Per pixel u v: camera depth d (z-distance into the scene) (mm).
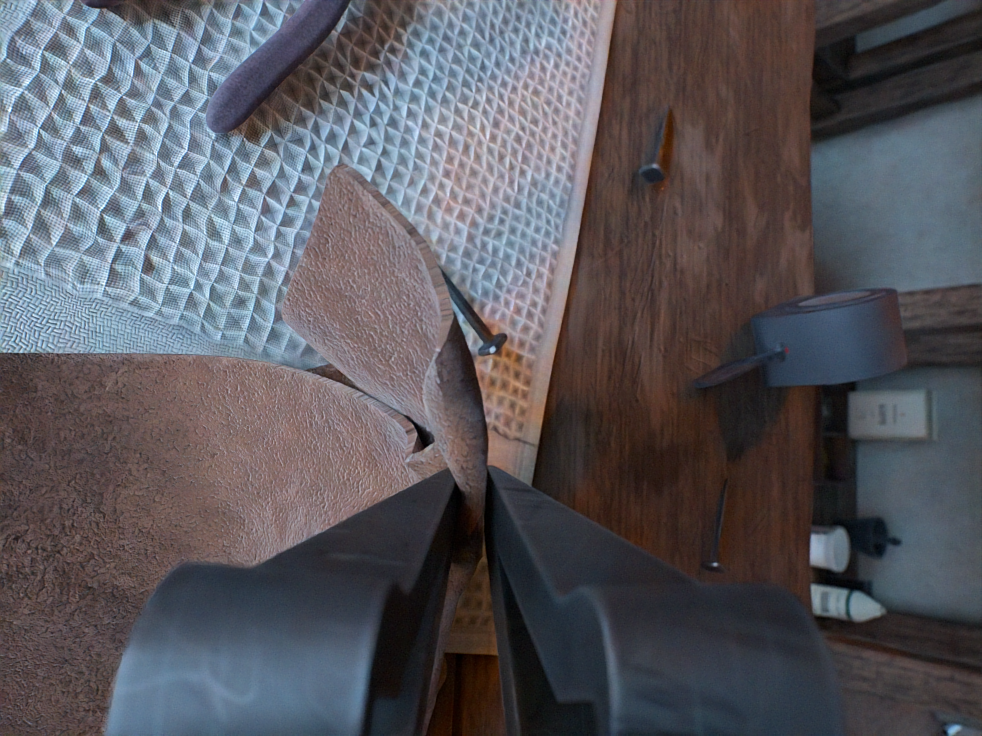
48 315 171
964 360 1912
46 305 171
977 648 1819
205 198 198
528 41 291
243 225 205
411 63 250
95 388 174
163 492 182
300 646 60
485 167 271
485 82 273
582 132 312
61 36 177
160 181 190
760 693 61
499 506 118
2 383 163
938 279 2083
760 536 406
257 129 209
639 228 342
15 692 162
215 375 180
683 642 63
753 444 406
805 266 464
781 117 451
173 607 61
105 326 180
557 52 304
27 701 164
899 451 2101
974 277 2021
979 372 1986
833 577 1931
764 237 428
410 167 247
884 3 1674
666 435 348
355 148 232
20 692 163
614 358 323
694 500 362
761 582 404
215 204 200
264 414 176
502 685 110
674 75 370
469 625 254
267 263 210
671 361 354
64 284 174
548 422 291
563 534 100
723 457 383
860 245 2247
